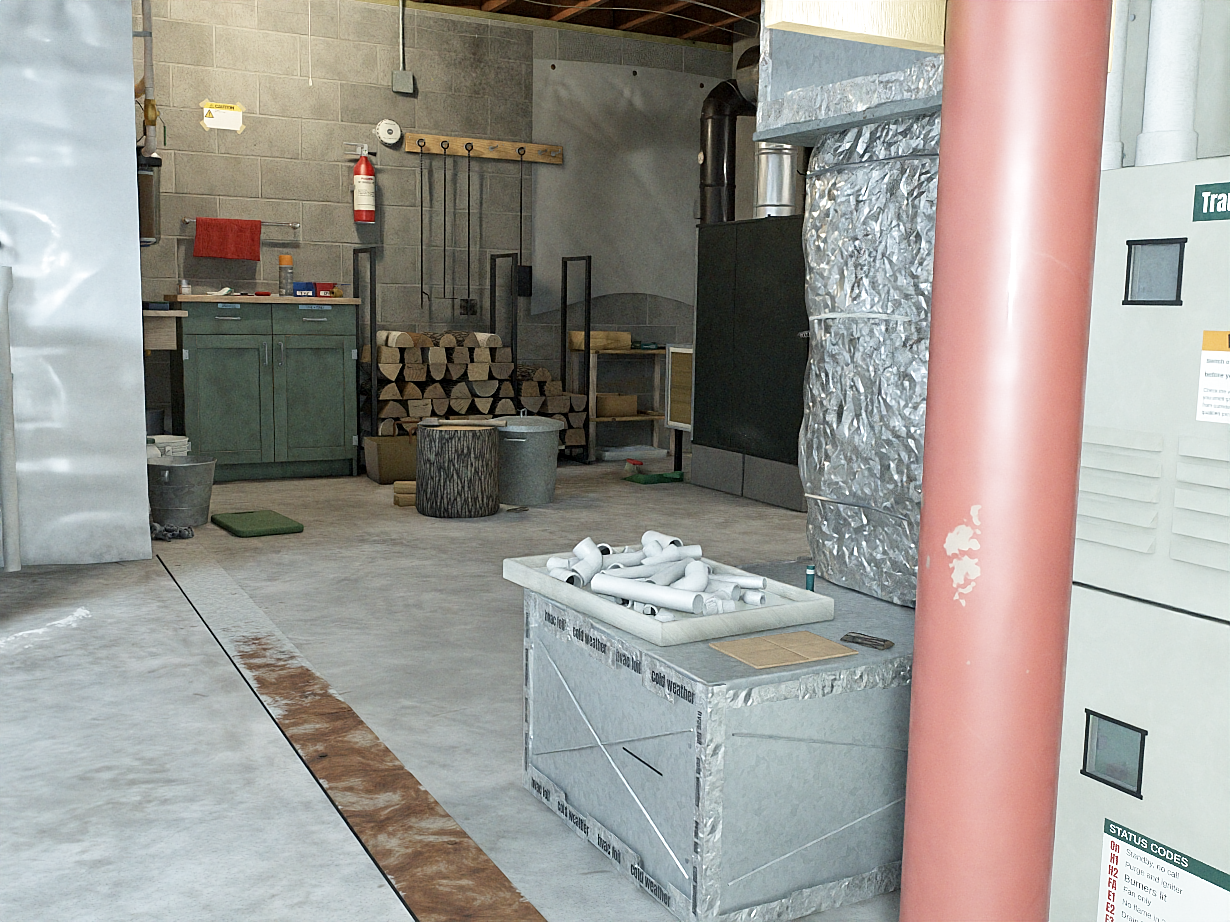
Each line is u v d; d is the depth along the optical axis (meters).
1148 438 1.402
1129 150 1.663
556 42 6.650
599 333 6.732
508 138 6.585
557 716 2.047
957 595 0.680
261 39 5.917
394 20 6.211
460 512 4.862
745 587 2.011
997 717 0.678
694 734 1.648
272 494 5.387
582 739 1.961
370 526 4.664
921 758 0.711
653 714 1.750
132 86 3.848
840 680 1.705
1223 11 1.531
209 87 5.832
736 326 5.542
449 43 6.363
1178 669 1.383
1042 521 0.665
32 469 3.853
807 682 1.677
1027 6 0.629
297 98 6.032
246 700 2.614
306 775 2.207
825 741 1.711
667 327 7.205
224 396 5.640
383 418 6.058
